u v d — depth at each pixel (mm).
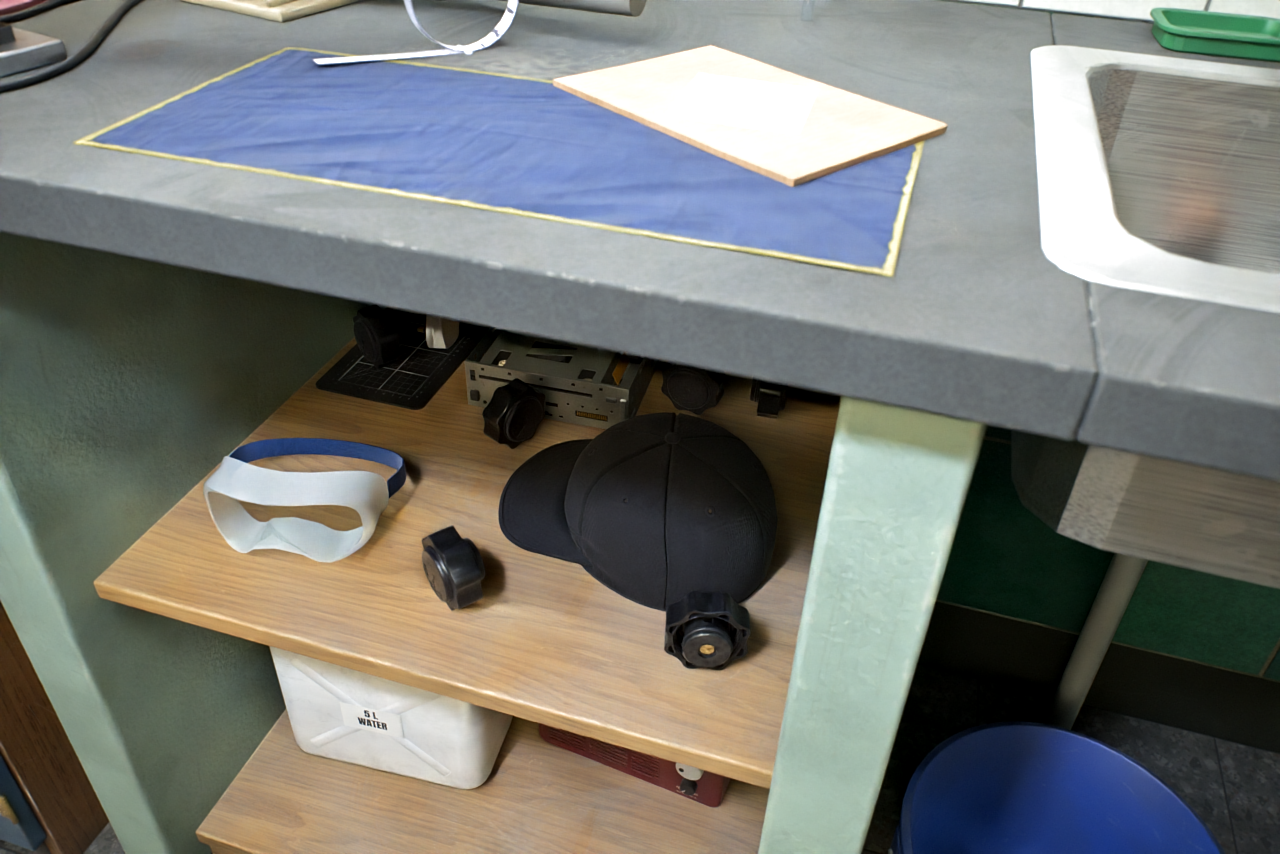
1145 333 417
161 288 854
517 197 504
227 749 1093
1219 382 387
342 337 1153
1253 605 1156
